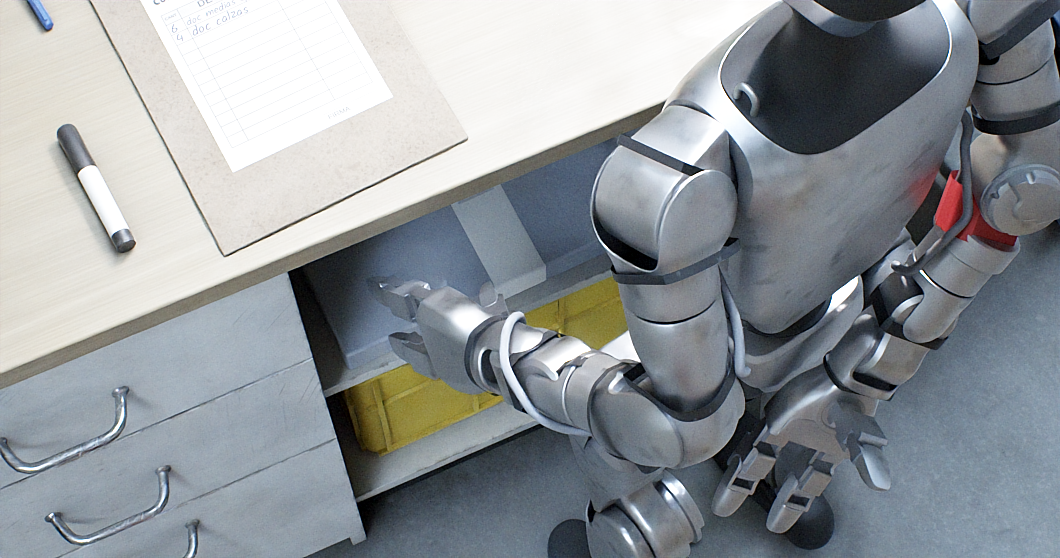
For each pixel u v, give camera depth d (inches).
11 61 65.54
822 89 48.96
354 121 64.27
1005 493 91.90
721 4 66.25
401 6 66.33
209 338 65.34
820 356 64.63
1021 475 92.27
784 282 54.63
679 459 54.09
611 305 85.06
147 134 64.31
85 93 64.99
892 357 61.17
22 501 69.80
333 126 64.19
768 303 55.68
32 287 61.99
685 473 92.46
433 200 63.57
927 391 94.11
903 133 50.90
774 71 49.55
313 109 64.46
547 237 76.88
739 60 50.19
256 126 64.20
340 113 64.38
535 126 64.31
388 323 75.37
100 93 64.98
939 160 55.29
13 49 65.74
